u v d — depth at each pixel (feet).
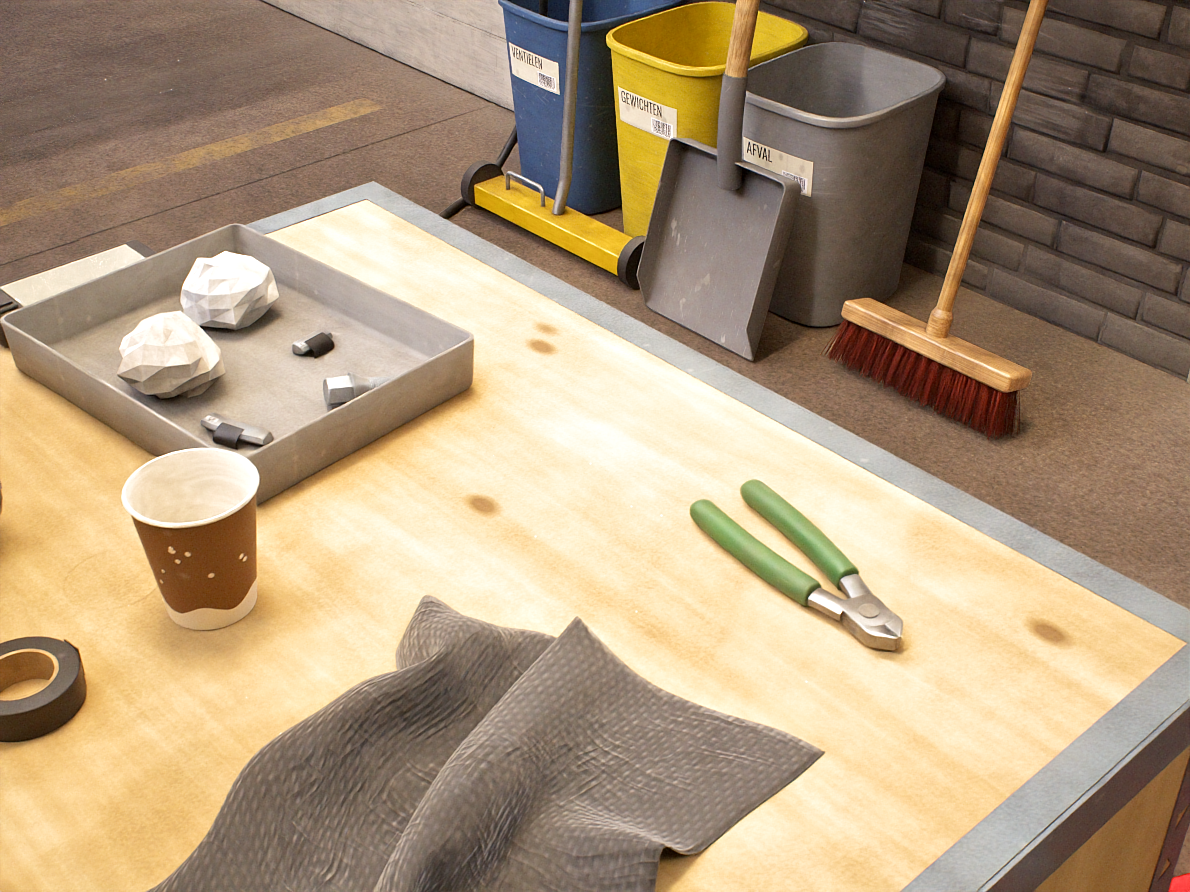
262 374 3.391
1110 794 2.443
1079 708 2.538
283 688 2.575
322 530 2.939
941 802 2.366
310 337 3.465
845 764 2.432
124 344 3.307
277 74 11.412
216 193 9.675
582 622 2.599
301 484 3.065
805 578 2.739
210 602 2.652
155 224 9.303
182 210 9.467
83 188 9.728
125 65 11.551
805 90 8.416
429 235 3.996
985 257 8.440
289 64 11.587
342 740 2.334
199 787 2.390
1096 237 7.865
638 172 8.703
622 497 3.030
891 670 2.613
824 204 7.767
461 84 11.121
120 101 10.952
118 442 3.190
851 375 7.856
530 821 2.304
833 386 7.766
